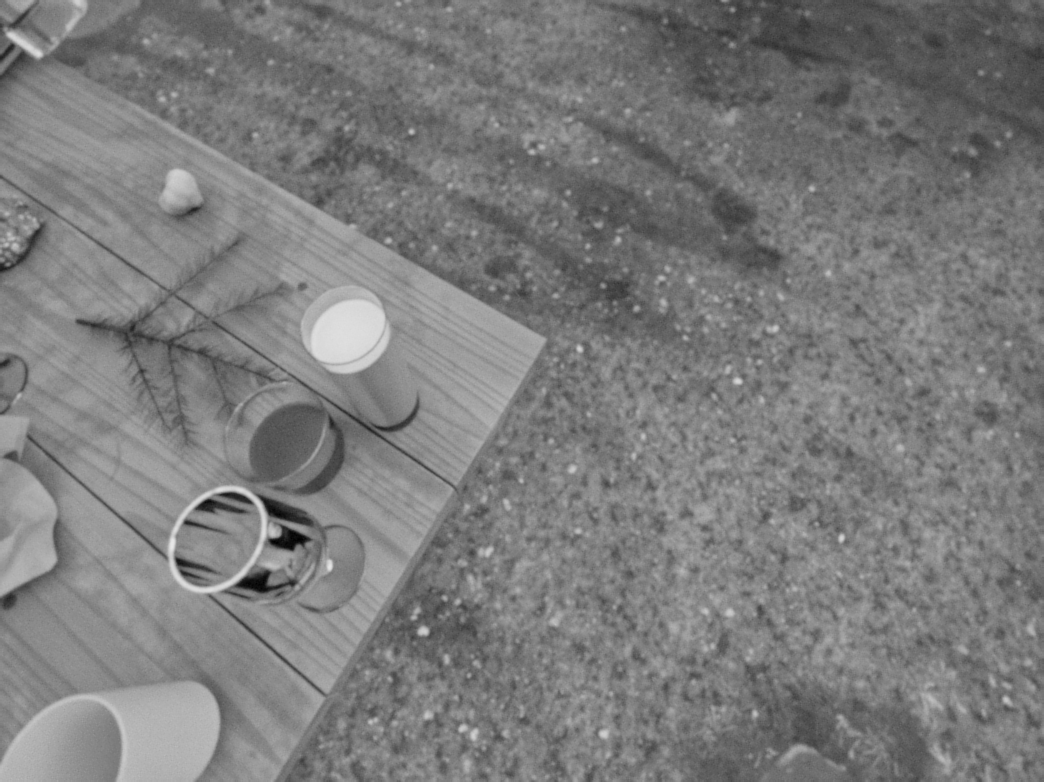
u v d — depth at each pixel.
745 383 1.310
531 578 1.104
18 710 0.352
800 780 0.954
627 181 1.614
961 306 1.416
